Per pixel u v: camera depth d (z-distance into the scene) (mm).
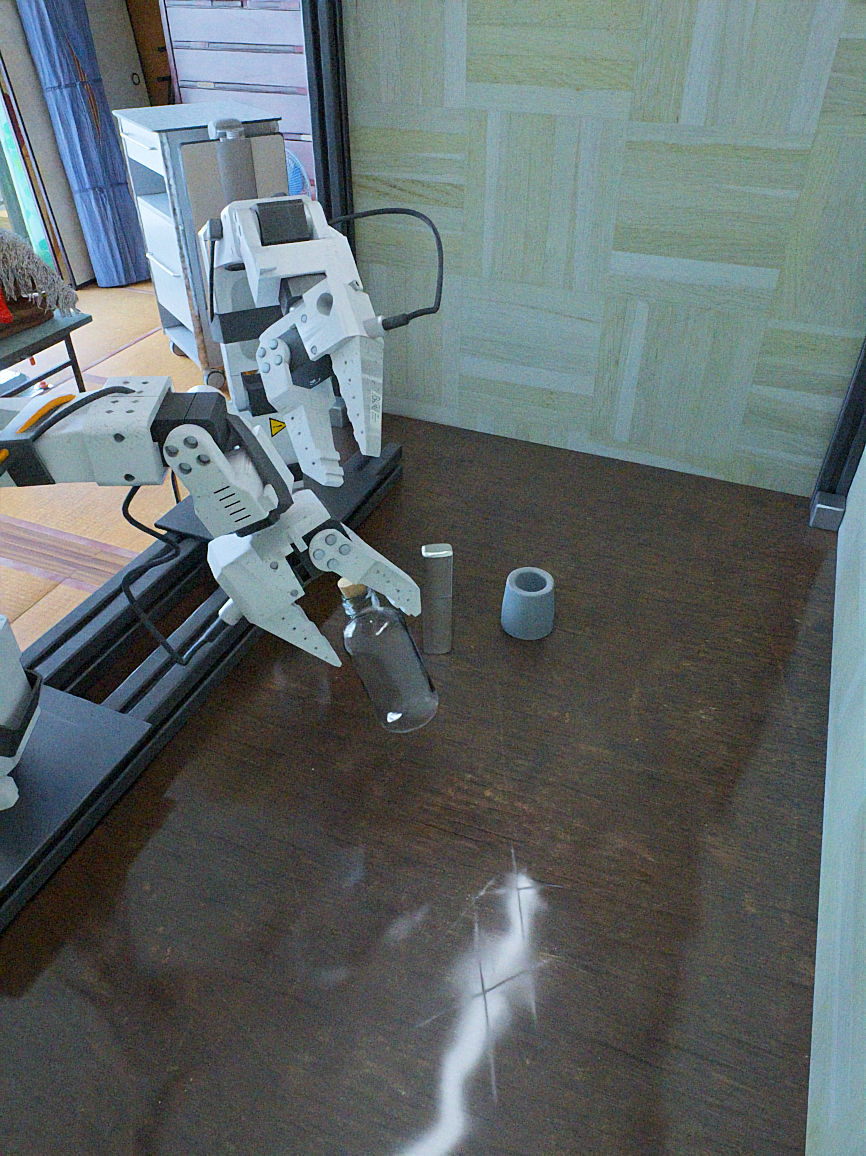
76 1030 443
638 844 535
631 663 671
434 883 513
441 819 551
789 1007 453
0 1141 401
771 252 754
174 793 567
